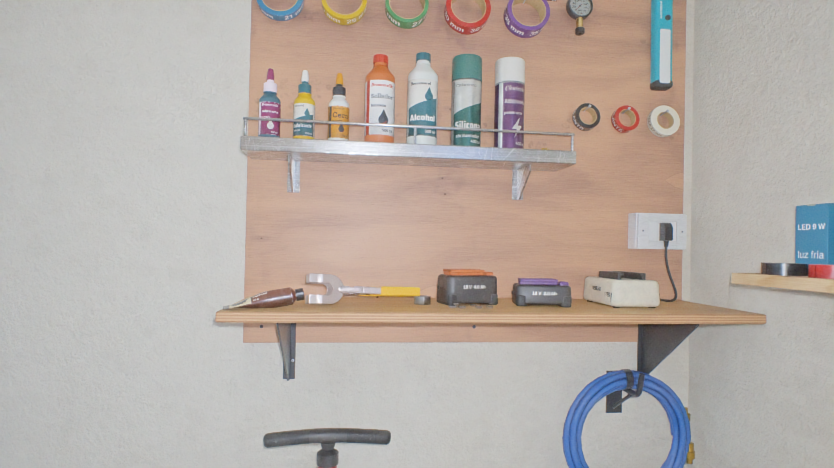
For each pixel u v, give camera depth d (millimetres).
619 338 1236
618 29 1241
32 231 1094
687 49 1282
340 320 888
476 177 1195
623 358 1255
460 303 1068
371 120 1085
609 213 1235
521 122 1124
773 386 1019
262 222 1135
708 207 1218
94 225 1109
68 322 1101
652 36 1237
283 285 1140
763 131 1059
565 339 1219
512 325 1203
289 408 1157
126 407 1115
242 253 1147
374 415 1180
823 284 724
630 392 1166
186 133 1134
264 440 1026
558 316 936
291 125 1144
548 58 1219
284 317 876
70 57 1106
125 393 1115
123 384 1114
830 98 911
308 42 1150
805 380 948
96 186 1110
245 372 1146
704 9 1247
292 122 1145
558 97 1221
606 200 1234
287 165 1143
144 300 1121
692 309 1048
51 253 1098
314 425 1163
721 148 1179
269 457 1151
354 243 1160
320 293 1149
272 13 1109
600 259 1231
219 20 1144
